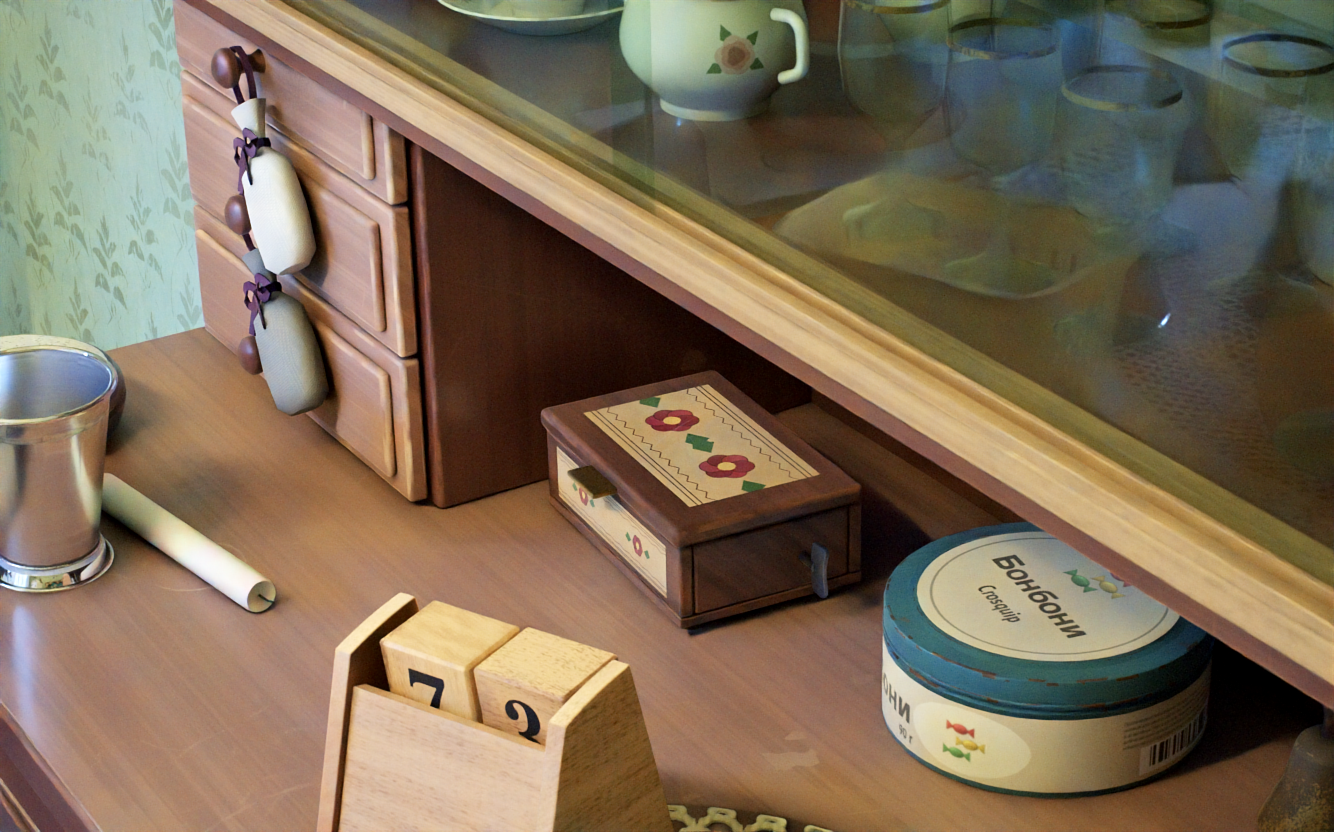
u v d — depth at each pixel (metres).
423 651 1.182
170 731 1.345
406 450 1.530
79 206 2.923
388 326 1.507
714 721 1.343
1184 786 1.281
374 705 1.190
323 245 1.542
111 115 2.760
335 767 1.201
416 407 1.521
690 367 1.600
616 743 1.153
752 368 1.625
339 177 1.516
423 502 1.556
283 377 1.572
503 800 1.150
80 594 1.469
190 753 1.327
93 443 1.446
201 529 1.533
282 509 1.552
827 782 1.293
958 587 1.323
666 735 1.333
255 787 1.299
